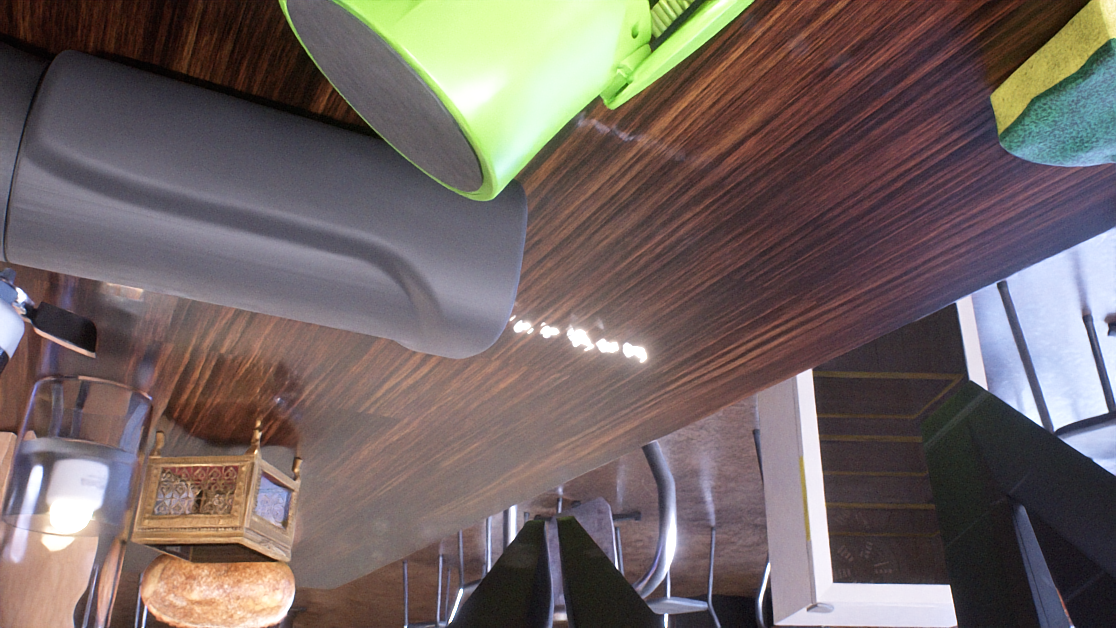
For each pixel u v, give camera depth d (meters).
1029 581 0.113
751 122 0.411
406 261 0.383
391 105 0.269
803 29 0.358
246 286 0.378
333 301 0.392
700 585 7.366
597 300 0.577
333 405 0.761
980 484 0.124
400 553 1.347
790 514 2.376
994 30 0.357
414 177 0.390
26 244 0.347
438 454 0.886
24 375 0.706
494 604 0.072
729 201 0.471
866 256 0.522
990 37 0.361
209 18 0.356
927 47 0.366
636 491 4.681
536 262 0.532
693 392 0.724
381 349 0.652
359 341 0.639
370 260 0.385
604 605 0.071
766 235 0.501
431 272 0.387
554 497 4.812
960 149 0.428
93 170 0.335
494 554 6.264
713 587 7.451
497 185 0.264
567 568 0.075
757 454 3.711
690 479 4.461
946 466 0.131
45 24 0.359
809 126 0.413
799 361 0.664
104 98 0.339
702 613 7.742
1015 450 0.123
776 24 0.355
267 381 0.712
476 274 0.395
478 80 0.237
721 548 5.993
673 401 0.743
